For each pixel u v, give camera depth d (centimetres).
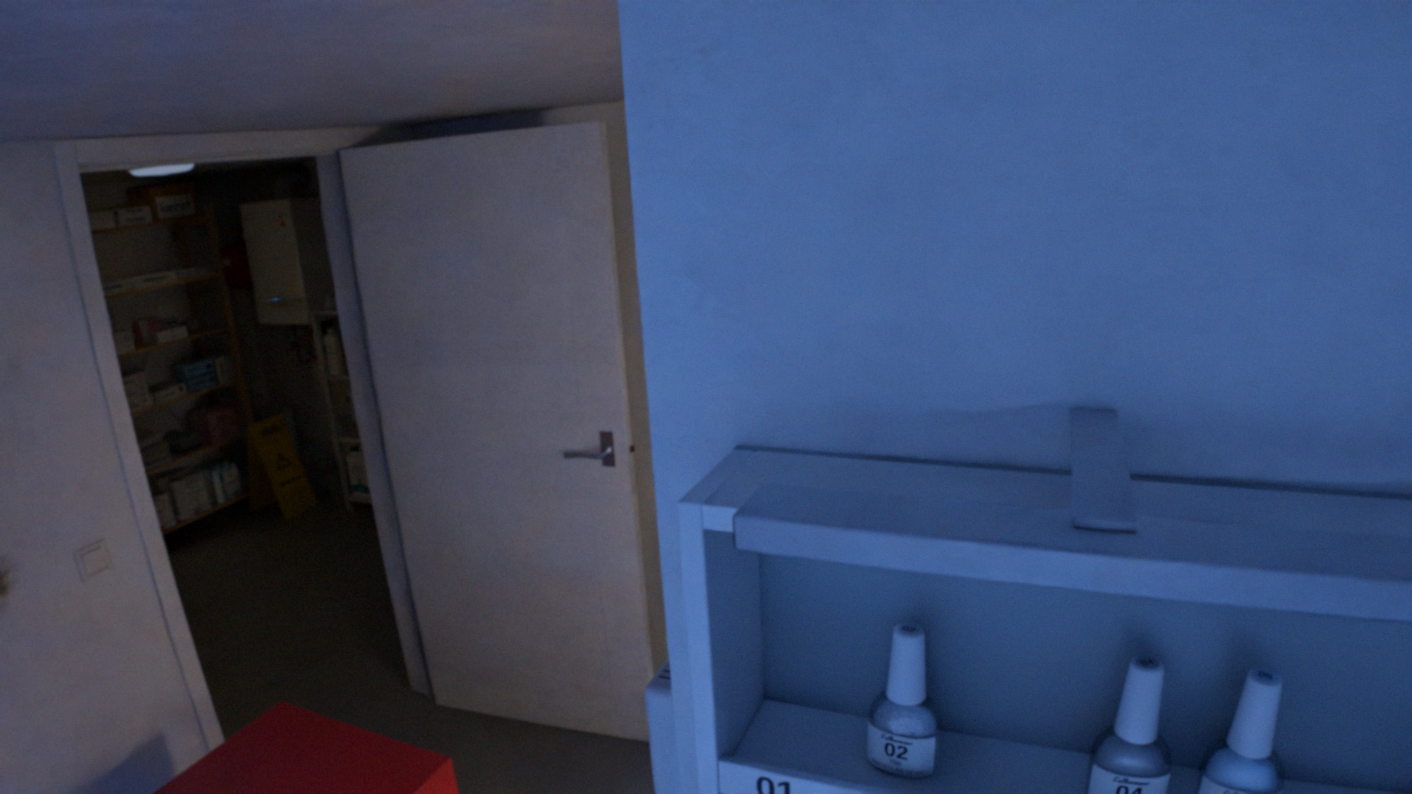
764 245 39.8
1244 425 33.5
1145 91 31.5
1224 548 23.5
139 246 449.5
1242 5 29.2
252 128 211.1
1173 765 38.2
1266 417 33.1
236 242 485.7
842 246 38.4
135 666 192.0
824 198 38.0
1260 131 30.2
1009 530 25.9
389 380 263.1
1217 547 23.6
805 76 36.7
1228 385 33.4
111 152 178.0
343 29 92.9
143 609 194.0
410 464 270.4
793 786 38.8
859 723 43.9
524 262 236.8
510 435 255.3
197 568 420.0
